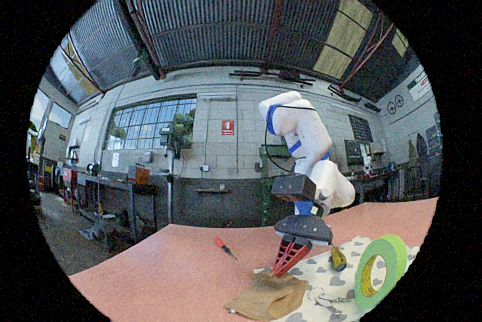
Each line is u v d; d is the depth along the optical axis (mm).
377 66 1268
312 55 1875
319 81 2409
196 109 2105
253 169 1912
